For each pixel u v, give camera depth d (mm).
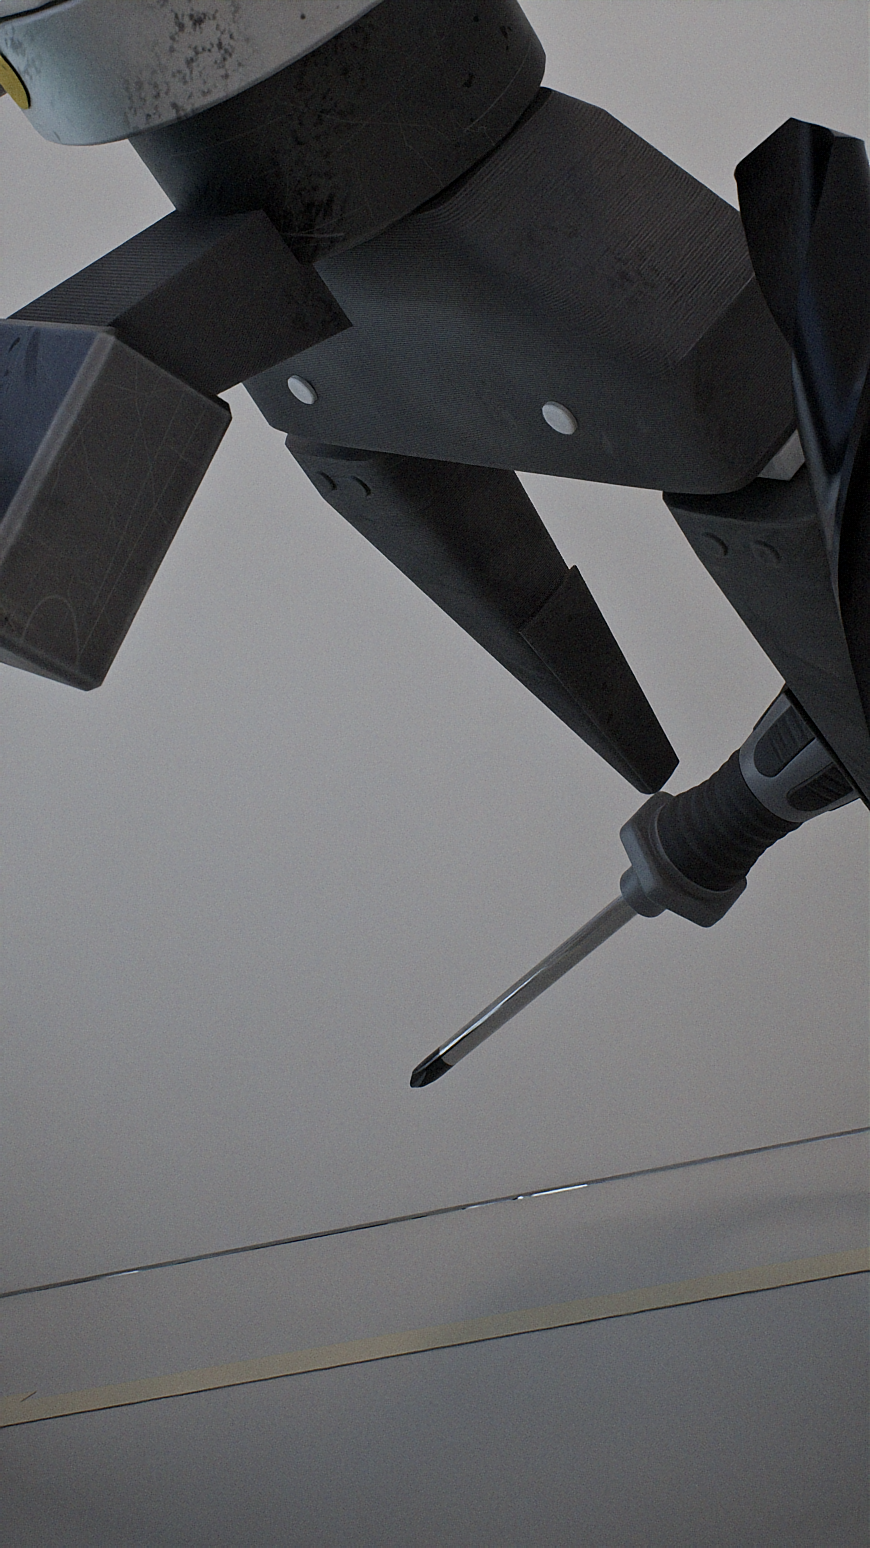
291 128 287
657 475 301
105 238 560
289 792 530
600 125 300
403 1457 280
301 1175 517
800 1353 290
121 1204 525
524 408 312
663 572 518
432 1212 510
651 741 414
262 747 533
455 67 291
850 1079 493
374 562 533
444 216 293
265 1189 518
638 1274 374
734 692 510
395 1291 411
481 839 519
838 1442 243
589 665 402
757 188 277
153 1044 529
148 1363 391
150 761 539
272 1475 285
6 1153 533
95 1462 317
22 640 269
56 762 544
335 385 347
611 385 292
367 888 523
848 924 498
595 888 511
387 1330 372
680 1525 225
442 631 527
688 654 514
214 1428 323
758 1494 230
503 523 386
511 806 518
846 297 267
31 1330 463
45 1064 534
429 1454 278
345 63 284
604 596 520
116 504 275
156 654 542
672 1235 407
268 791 531
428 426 336
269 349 297
